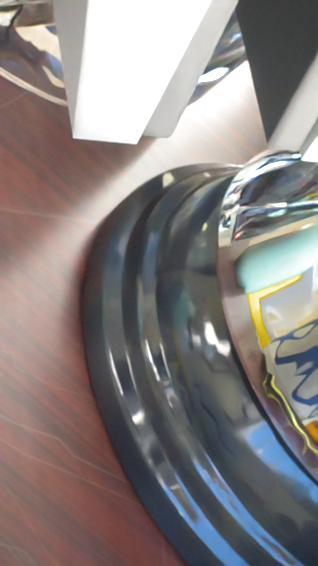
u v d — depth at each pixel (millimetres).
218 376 233
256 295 229
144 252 246
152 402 234
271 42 89
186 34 79
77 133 84
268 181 240
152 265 245
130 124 84
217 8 79
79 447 232
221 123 293
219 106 295
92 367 240
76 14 81
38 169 255
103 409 237
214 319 236
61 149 261
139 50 79
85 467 231
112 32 78
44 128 261
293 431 226
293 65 86
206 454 232
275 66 88
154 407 234
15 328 235
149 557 231
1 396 227
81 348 242
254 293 229
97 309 242
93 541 226
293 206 233
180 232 247
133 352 238
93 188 261
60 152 260
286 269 228
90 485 230
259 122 301
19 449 225
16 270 241
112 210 262
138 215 255
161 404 234
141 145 275
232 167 271
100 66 80
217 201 251
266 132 89
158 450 233
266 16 90
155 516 234
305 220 230
